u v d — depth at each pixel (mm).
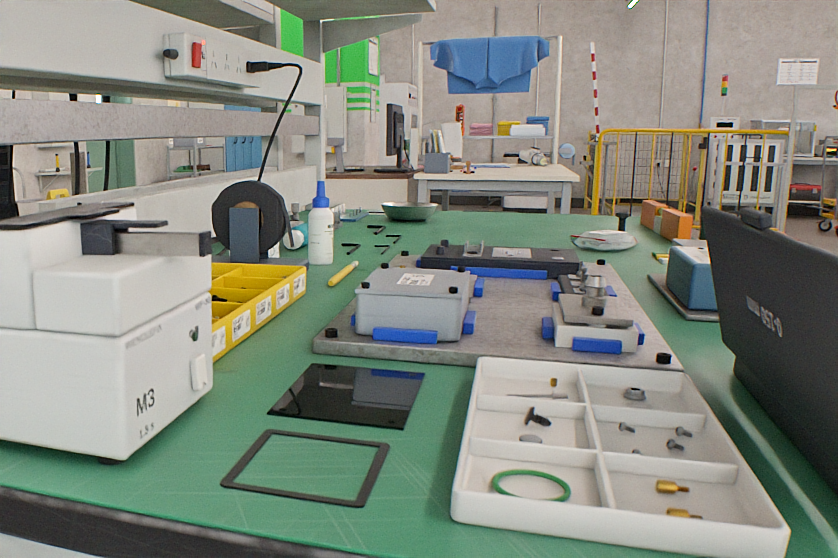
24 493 379
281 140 1733
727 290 443
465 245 850
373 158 6431
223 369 560
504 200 8144
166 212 987
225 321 589
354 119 6031
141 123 892
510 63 4618
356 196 3916
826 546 273
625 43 8599
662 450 369
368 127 6142
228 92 1121
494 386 483
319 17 1561
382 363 555
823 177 6643
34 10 666
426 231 1288
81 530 366
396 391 493
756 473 341
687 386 433
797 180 8073
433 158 3542
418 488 356
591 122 9009
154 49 886
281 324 684
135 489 373
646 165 8663
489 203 9483
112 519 355
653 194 8873
